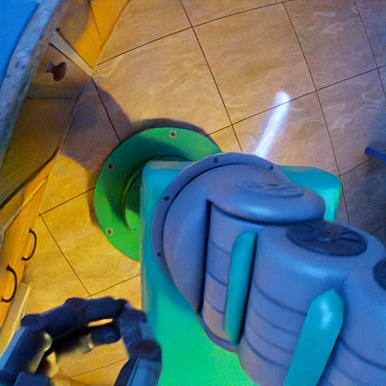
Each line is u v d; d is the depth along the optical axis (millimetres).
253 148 1293
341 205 1472
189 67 1150
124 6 884
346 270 178
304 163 1363
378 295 150
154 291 391
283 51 1207
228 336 258
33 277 1229
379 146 1439
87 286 1294
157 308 398
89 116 1118
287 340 198
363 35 1261
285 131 1304
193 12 1091
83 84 906
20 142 473
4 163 421
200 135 1183
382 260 185
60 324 175
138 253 1254
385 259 186
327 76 1278
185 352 429
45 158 805
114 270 1302
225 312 262
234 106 1229
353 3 1206
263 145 1299
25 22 243
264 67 1210
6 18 235
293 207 243
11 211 582
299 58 1230
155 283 388
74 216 1204
